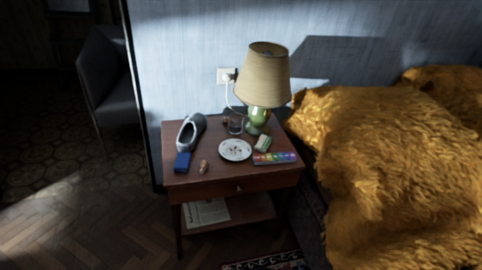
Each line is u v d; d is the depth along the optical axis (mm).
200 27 1137
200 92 1325
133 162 1858
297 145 1526
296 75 1411
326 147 1071
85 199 1585
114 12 2362
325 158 1020
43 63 2639
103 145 1740
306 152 1330
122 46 1910
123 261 1321
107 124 1656
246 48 1248
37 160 1797
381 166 1011
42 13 2397
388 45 1448
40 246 1347
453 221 1107
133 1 1015
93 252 1343
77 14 2297
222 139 1222
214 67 1264
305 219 1321
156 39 1120
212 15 1120
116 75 1762
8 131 2000
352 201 1011
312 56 1366
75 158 1840
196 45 1179
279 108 1516
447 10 1411
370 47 1425
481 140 1097
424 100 1257
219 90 1346
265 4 1148
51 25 2467
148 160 1498
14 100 2319
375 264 969
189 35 1145
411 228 1074
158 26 1091
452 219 1079
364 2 1261
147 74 1200
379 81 1590
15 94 2393
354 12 1278
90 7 2458
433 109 1190
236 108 1440
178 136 1125
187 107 1357
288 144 1235
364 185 970
